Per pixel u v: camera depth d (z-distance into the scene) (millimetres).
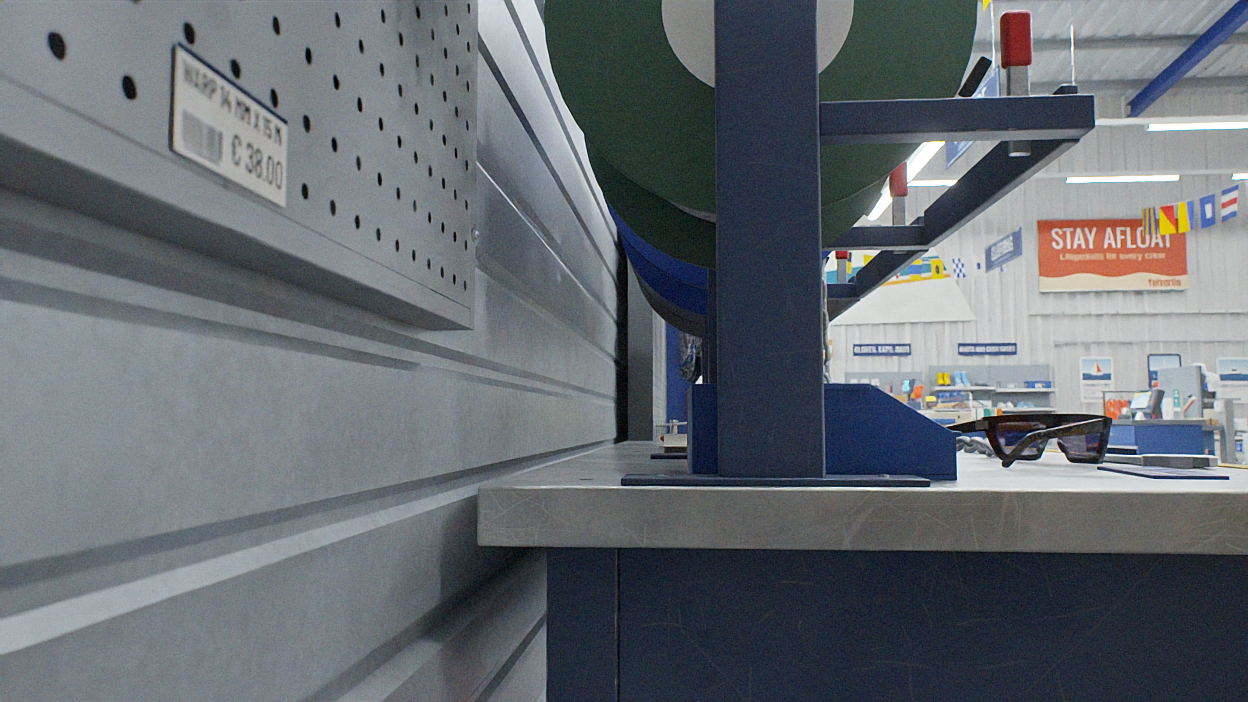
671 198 695
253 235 282
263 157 287
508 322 813
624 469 781
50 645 234
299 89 316
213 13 260
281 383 366
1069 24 11879
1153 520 553
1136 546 553
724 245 602
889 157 683
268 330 364
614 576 617
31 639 228
